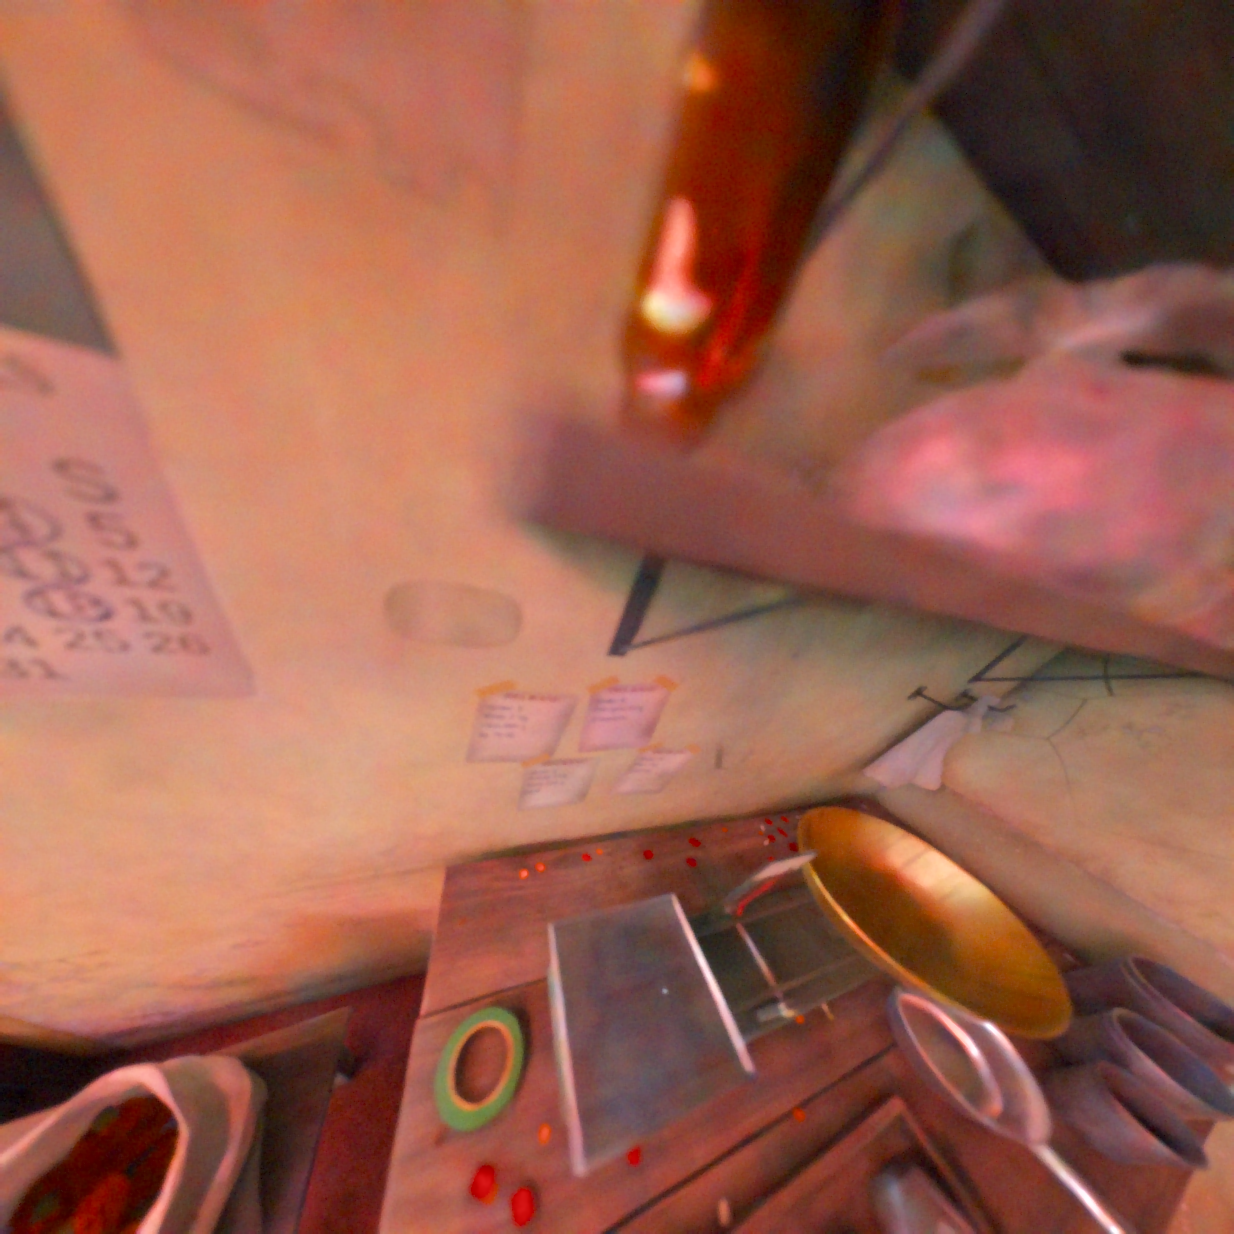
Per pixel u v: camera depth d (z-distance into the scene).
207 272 0.138
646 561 0.272
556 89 0.133
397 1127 0.613
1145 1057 0.362
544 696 0.341
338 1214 0.530
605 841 0.567
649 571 0.279
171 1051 0.639
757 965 0.385
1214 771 0.490
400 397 0.176
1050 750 0.632
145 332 0.143
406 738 0.327
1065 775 0.612
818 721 0.544
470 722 0.337
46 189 0.118
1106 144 0.160
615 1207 0.257
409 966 0.765
